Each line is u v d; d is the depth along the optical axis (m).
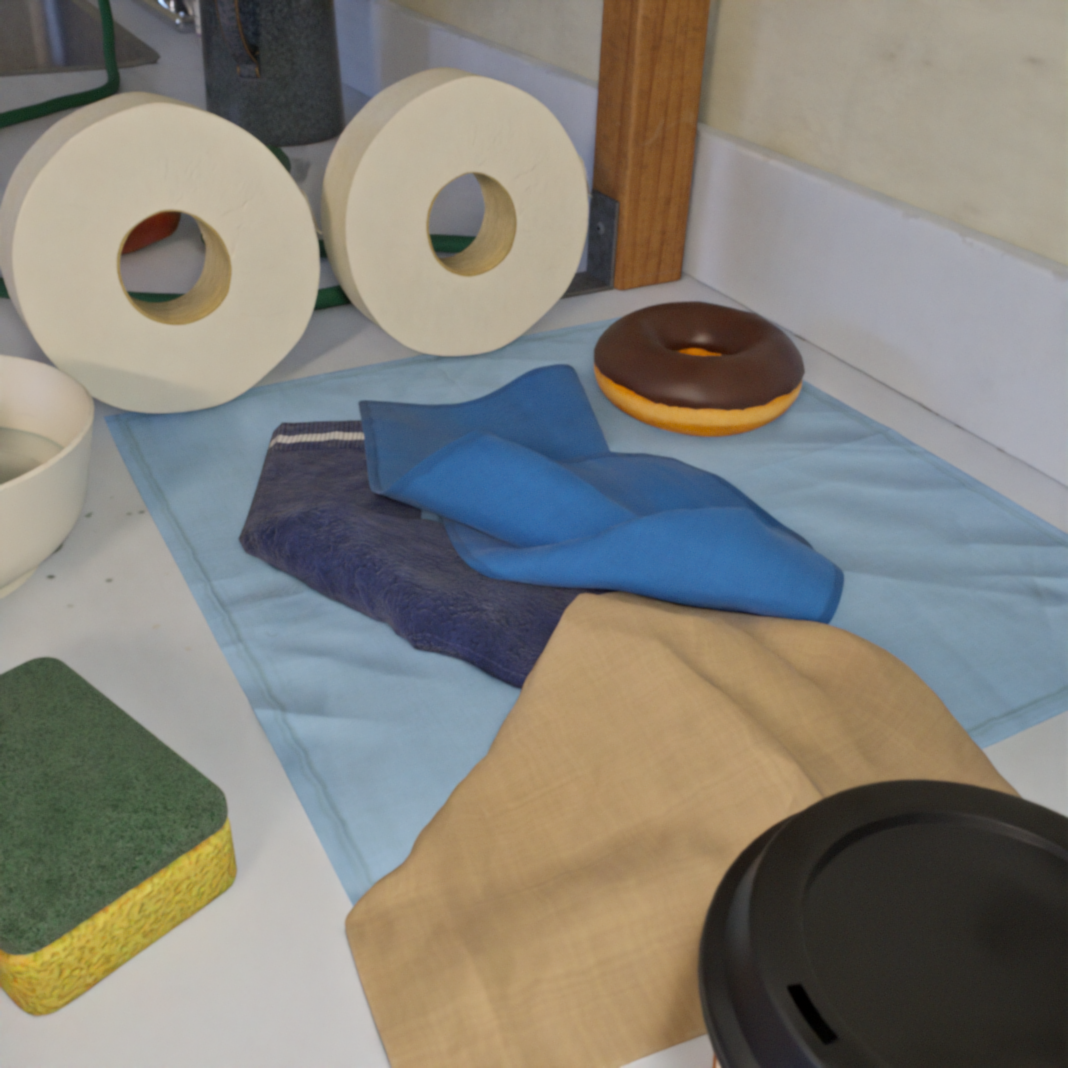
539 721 0.351
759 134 0.682
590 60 0.816
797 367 0.561
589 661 0.356
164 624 0.426
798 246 0.650
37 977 0.282
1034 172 0.528
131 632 0.422
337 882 0.330
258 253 0.547
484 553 0.436
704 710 0.347
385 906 0.318
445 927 0.311
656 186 0.694
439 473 0.454
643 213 0.699
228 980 0.302
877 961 0.178
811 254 0.642
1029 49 0.515
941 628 0.438
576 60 0.832
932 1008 0.171
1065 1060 0.164
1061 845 0.194
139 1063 0.282
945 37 0.552
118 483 0.509
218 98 0.961
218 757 0.370
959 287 0.558
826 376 0.626
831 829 0.195
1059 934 0.182
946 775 0.359
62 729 0.332
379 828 0.346
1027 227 0.538
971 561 0.477
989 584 0.464
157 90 1.130
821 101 0.632
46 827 0.301
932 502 0.516
